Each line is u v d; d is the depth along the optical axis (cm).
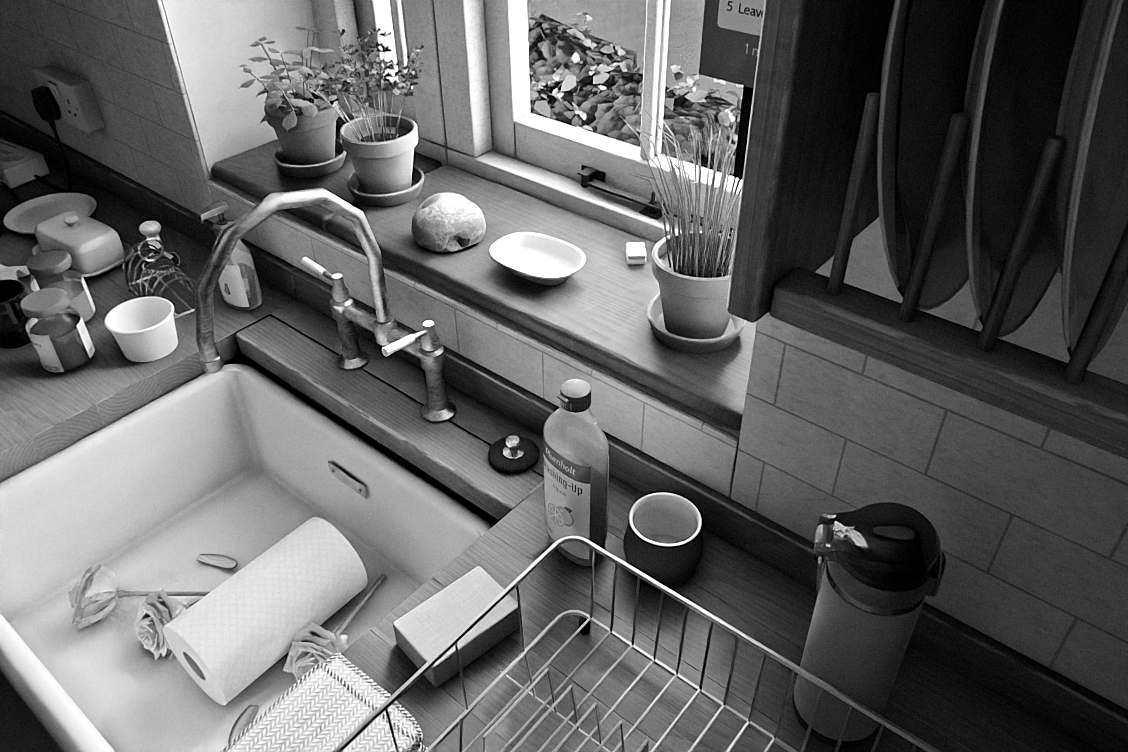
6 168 176.6
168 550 134.2
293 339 135.7
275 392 132.4
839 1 42.0
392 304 127.7
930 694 86.7
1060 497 73.1
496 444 114.7
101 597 120.4
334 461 127.7
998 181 45.9
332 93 128.3
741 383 98.3
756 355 87.3
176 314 139.6
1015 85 44.1
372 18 147.8
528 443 114.7
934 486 80.9
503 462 112.0
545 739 83.6
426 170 143.8
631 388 102.4
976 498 78.5
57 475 121.6
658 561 93.9
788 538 95.6
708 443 97.9
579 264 114.9
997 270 45.9
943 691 86.9
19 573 122.7
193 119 141.8
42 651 120.3
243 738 81.9
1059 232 39.9
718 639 92.0
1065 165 37.8
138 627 118.4
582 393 87.6
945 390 75.4
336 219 130.1
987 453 75.7
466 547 113.1
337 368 129.8
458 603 91.7
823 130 46.5
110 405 125.9
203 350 98.5
